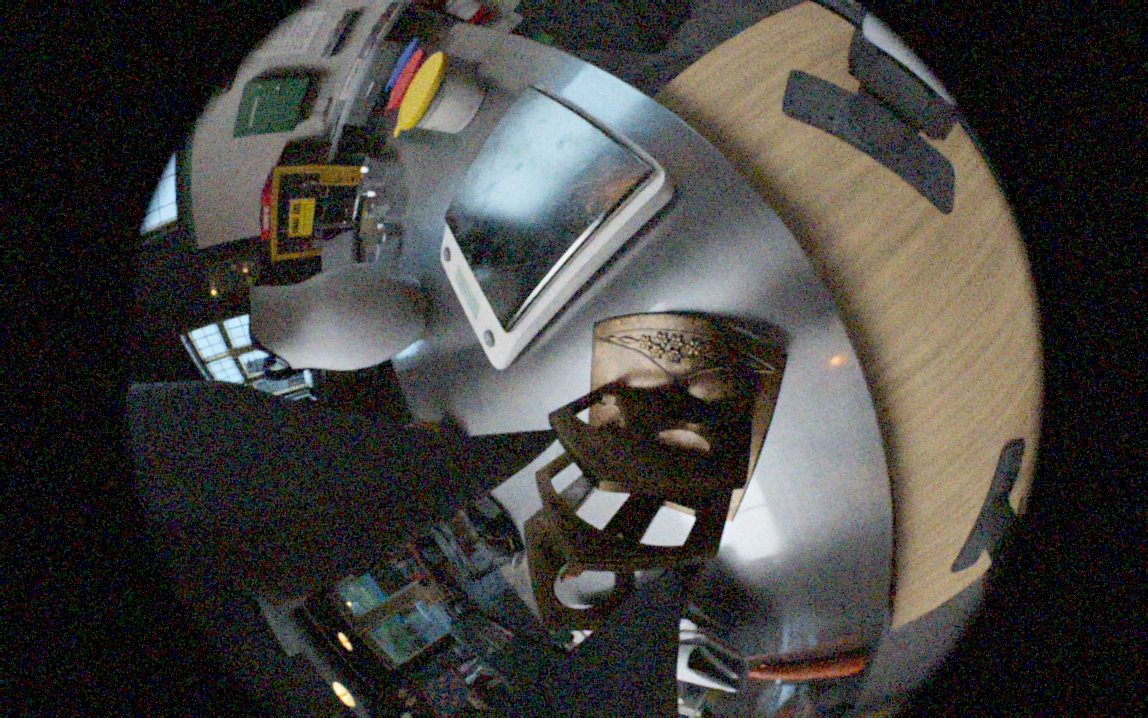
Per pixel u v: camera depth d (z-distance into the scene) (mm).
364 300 252
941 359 97
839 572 113
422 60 156
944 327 90
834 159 120
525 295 183
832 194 136
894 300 125
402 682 2291
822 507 124
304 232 1026
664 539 204
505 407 282
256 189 611
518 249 177
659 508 152
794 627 136
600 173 130
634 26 440
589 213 141
